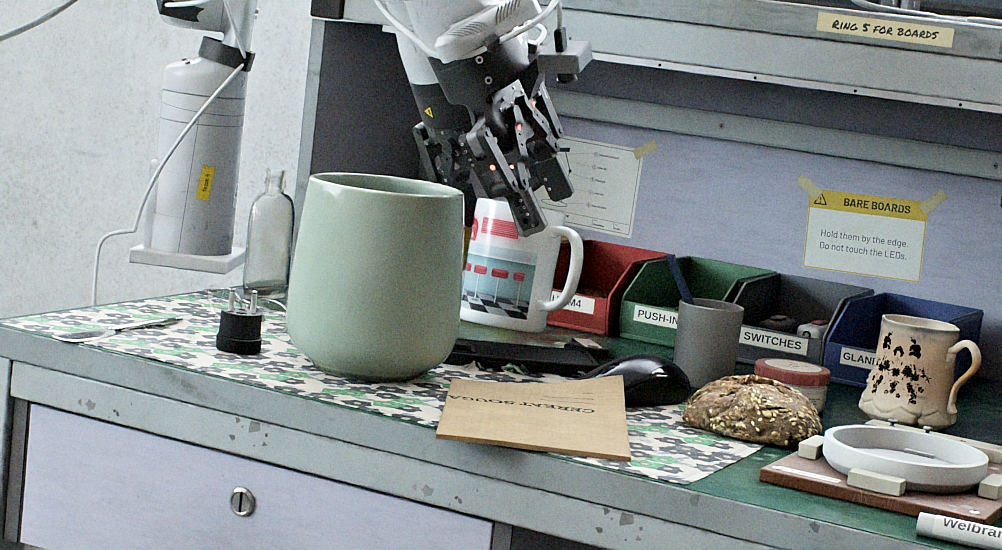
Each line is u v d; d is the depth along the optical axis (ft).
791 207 6.889
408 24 5.521
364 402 5.099
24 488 5.598
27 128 8.711
